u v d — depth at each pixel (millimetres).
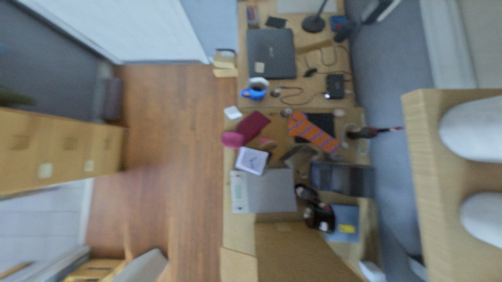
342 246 458
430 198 130
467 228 120
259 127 498
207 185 1255
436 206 126
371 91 490
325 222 363
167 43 1150
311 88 568
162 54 1276
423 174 135
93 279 1122
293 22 606
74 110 1105
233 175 458
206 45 1165
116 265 1112
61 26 965
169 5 839
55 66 999
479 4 259
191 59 1347
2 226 1215
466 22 275
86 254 1175
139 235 1204
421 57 347
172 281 1160
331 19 592
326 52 588
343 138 502
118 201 1239
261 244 362
